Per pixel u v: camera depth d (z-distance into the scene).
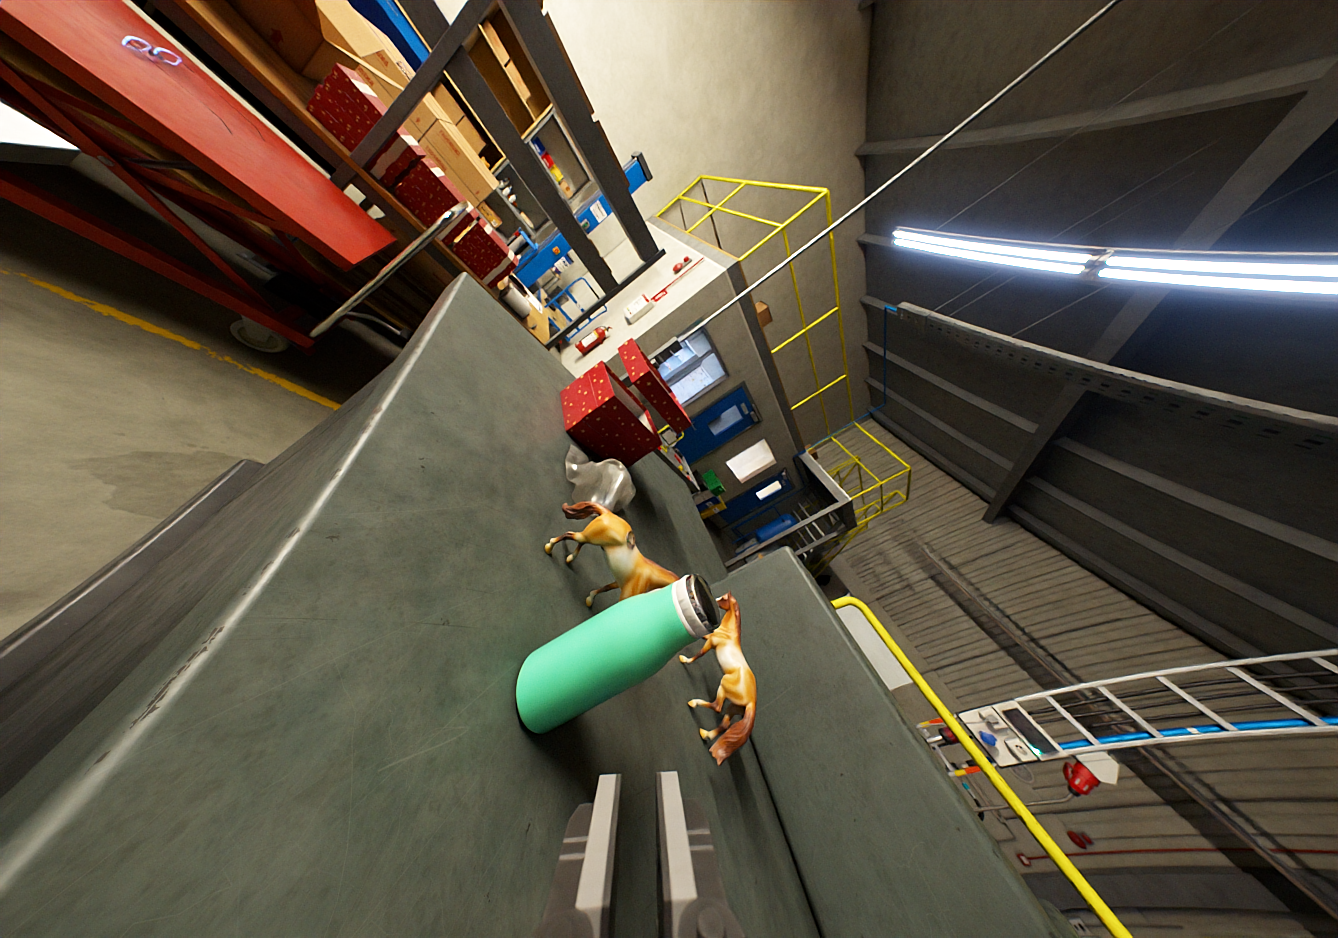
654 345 3.850
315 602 0.241
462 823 0.245
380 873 0.210
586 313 2.077
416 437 0.391
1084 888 0.705
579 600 0.469
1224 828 6.456
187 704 0.190
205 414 1.106
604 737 0.378
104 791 0.170
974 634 8.378
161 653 0.219
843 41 5.314
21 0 0.913
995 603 8.481
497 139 1.484
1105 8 1.977
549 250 3.913
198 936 0.171
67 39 0.928
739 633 0.594
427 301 1.905
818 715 0.639
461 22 1.290
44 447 0.888
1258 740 6.680
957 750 7.697
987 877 0.497
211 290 1.170
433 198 1.588
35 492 0.847
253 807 0.189
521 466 0.535
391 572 0.287
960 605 8.759
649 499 1.015
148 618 0.491
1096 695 7.336
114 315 1.113
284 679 0.214
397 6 3.828
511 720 0.303
